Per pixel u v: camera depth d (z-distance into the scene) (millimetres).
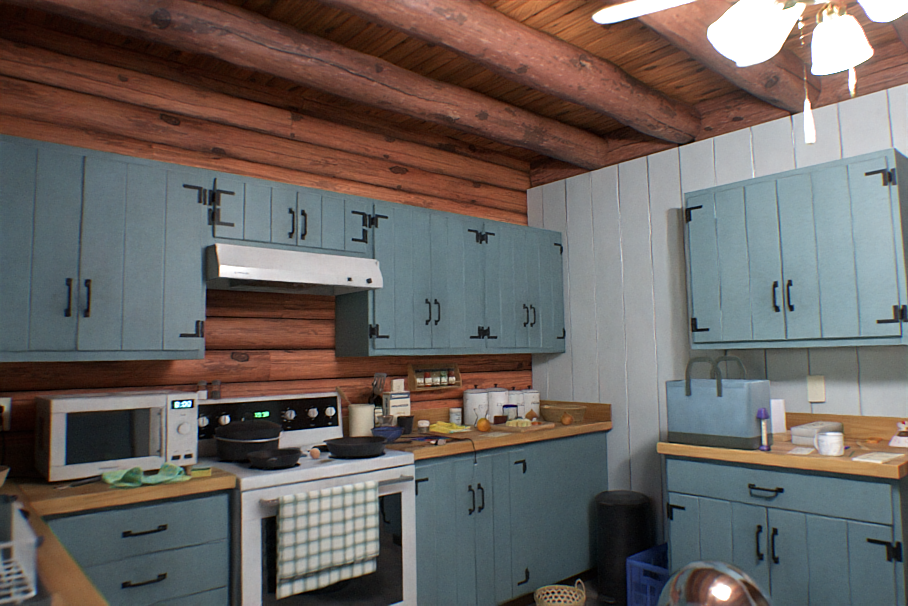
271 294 2993
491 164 4090
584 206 3891
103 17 2014
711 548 2547
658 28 2142
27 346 2046
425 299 3185
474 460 2938
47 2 1911
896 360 2604
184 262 2407
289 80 2520
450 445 2816
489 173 4045
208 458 2595
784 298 2661
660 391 3441
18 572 1159
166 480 2031
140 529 1968
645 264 3547
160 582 1993
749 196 2783
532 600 3252
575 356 3894
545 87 2617
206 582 2089
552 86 2617
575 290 3917
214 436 2481
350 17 2455
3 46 2333
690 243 2990
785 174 2688
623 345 3634
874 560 2105
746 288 2777
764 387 2571
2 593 999
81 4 1957
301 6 2360
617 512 3217
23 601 1017
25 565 1097
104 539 1898
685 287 3356
